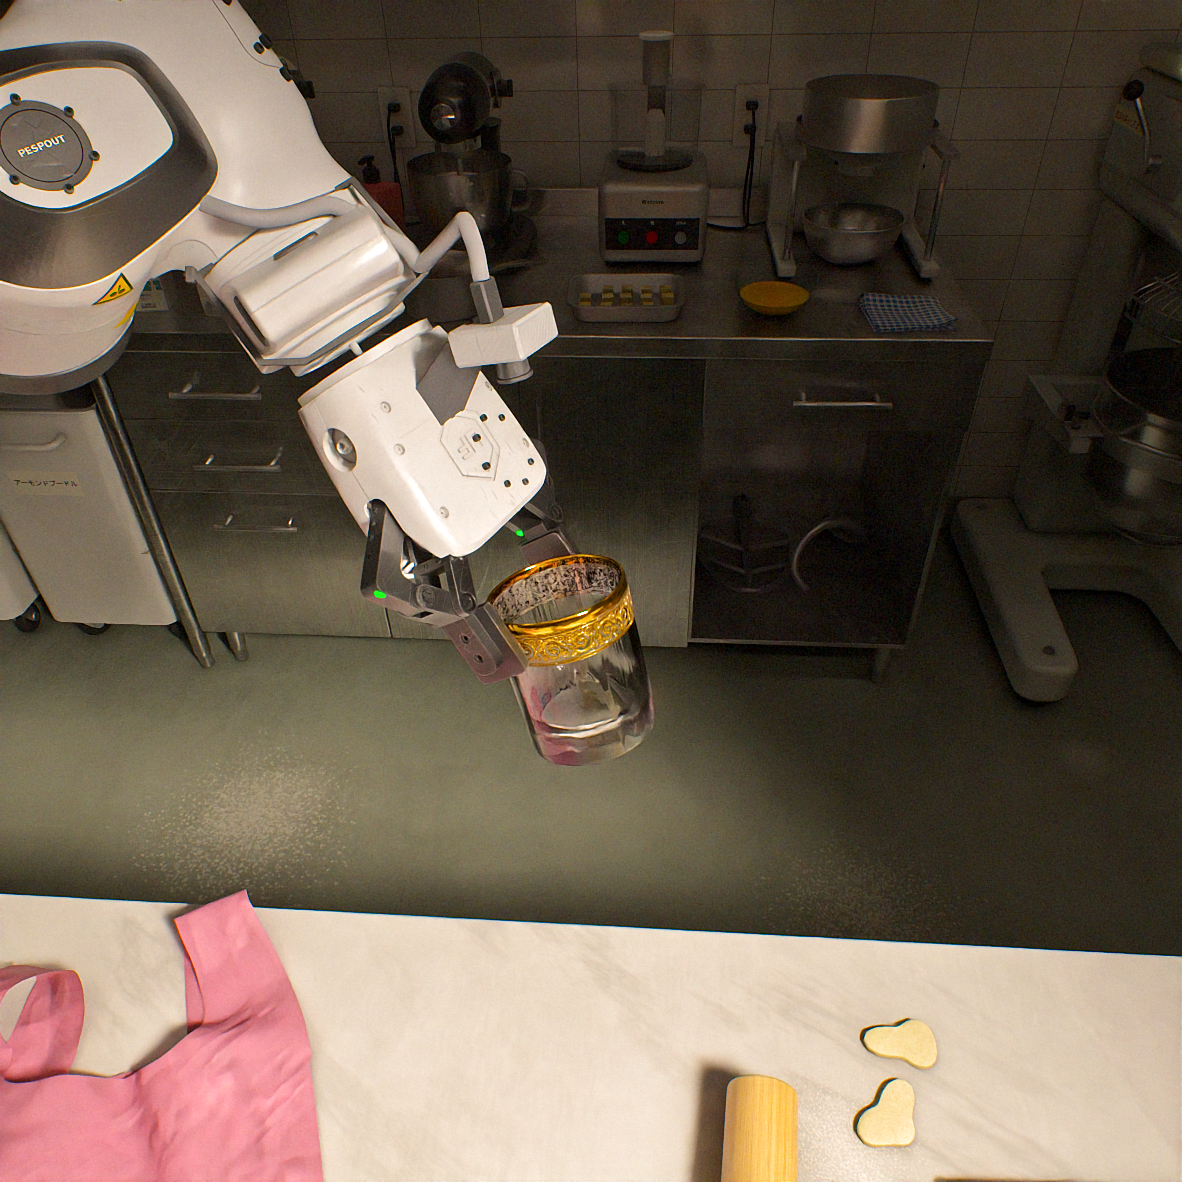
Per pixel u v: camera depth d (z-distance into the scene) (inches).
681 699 82.26
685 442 67.46
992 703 81.16
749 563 87.14
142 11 14.66
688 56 75.82
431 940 27.76
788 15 73.56
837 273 70.71
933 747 77.32
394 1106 24.09
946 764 75.87
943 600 92.37
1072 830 70.56
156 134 14.10
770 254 74.32
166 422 69.50
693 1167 22.84
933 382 63.24
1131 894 66.18
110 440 74.22
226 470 71.80
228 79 15.19
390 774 76.16
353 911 66.30
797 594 84.66
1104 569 88.69
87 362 17.72
